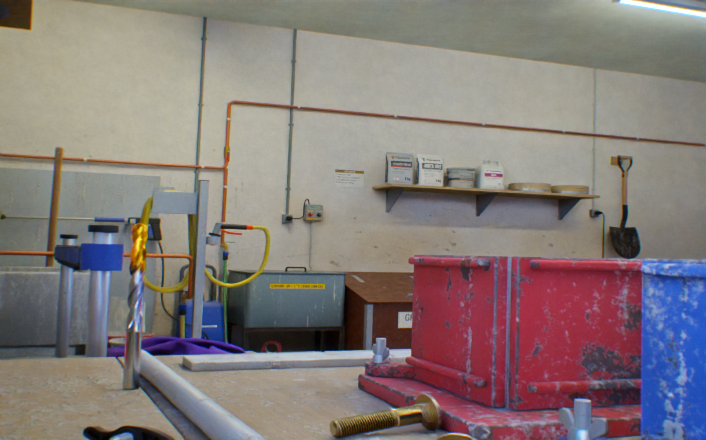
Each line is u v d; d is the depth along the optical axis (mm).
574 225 6221
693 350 283
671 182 6609
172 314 5039
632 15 4981
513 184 5821
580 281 427
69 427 394
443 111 5851
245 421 417
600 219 6317
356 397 494
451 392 463
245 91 5303
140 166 5021
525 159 6090
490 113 5999
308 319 4852
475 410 411
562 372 420
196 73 5189
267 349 5253
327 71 5530
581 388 416
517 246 6017
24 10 1173
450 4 4841
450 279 470
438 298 483
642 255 6451
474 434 377
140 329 507
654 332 300
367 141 5610
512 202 6024
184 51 5168
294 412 443
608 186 6366
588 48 5783
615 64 6239
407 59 5766
